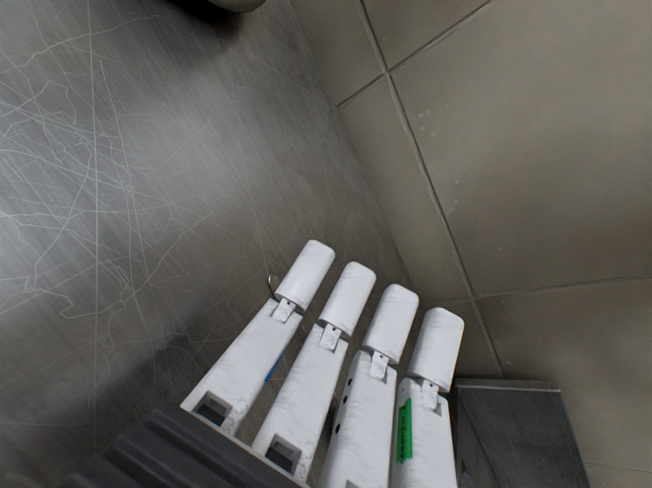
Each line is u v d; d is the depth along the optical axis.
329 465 0.066
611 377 0.311
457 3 0.235
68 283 0.083
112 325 0.089
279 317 0.095
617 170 0.235
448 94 0.266
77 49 0.102
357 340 0.207
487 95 0.253
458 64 0.252
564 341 0.317
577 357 0.319
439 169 0.298
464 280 0.341
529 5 0.217
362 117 0.312
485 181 0.283
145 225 0.105
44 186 0.084
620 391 0.313
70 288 0.083
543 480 0.378
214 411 0.066
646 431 0.320
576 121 0.233
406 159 0.310
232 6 0.165
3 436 0.066
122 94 0.112
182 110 0.134
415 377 0.099
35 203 0.082
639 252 0.252
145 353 0.094
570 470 0.350
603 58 0.211
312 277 0.103
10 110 0.083
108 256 0.093
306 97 0.247
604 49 0.209
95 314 0.086
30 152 0.084
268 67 0.209
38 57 0.092
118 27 0.118
